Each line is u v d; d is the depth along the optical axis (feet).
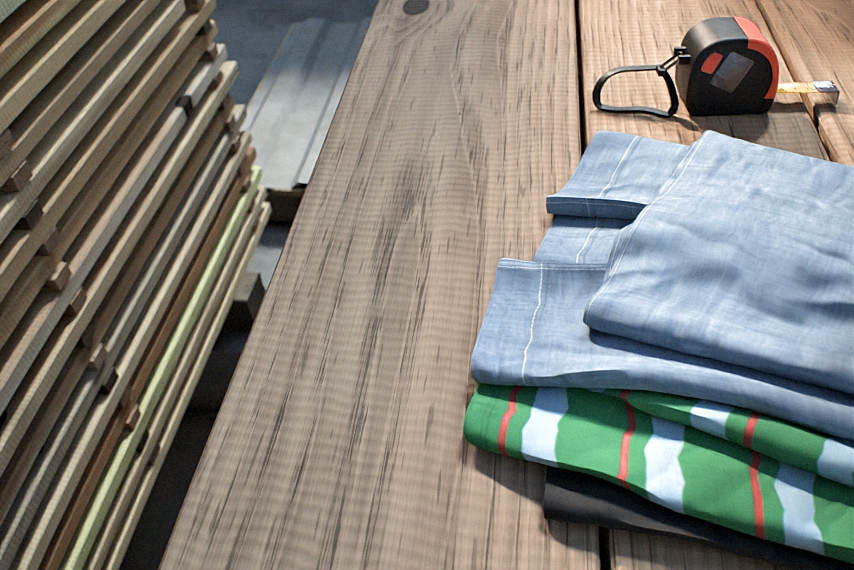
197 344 4.442
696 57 1.759
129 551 4.768
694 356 1.237
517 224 1.610
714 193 1.483
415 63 2.152
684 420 1.143
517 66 2.102
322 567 1.084
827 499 1.039
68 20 3.159
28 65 2.877
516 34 2.242
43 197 3.051
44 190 3.086
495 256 1.540
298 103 7.829
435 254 1.556
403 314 1.437
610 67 2.062
